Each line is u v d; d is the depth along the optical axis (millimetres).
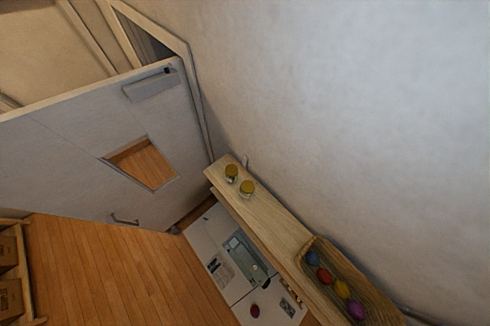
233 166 734
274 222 706
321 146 383
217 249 1375
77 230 2077
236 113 608
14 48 1270
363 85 248
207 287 1798
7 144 484
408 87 211
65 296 1719
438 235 294
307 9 246
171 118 852
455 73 177
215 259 1334
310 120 364
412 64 197
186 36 561
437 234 294
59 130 550
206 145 1231
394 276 455
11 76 1351
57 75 1530
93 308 1674
